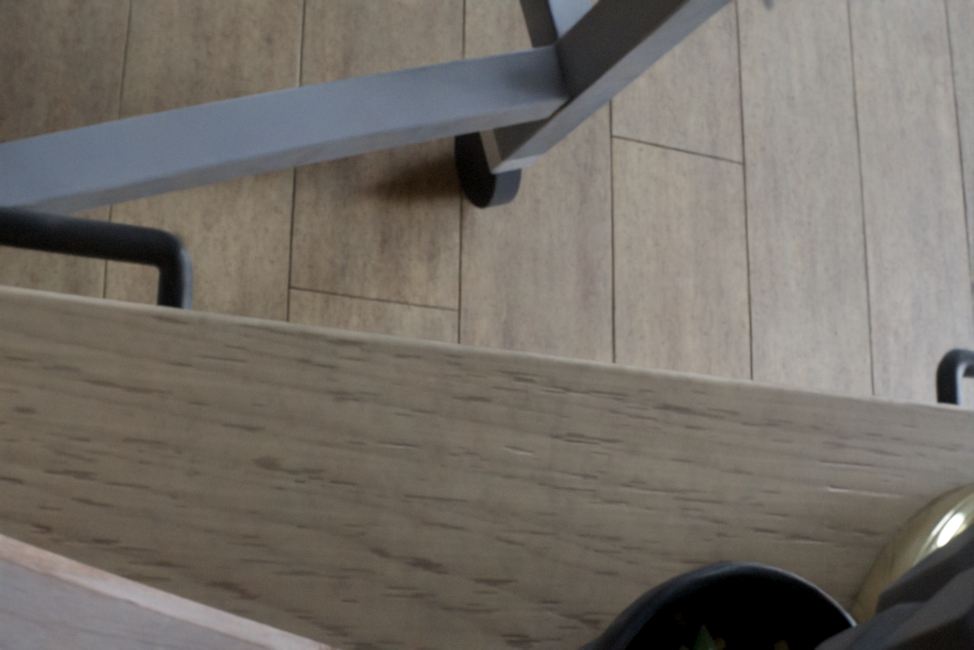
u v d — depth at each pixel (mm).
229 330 326
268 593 318
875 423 408
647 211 1140
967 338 1274
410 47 1073
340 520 329
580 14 896
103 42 963
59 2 954
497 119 871
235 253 976
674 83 1180
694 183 1167
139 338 316
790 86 1239
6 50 930
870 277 1234
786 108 1231
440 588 337
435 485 342
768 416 390
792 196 1212
